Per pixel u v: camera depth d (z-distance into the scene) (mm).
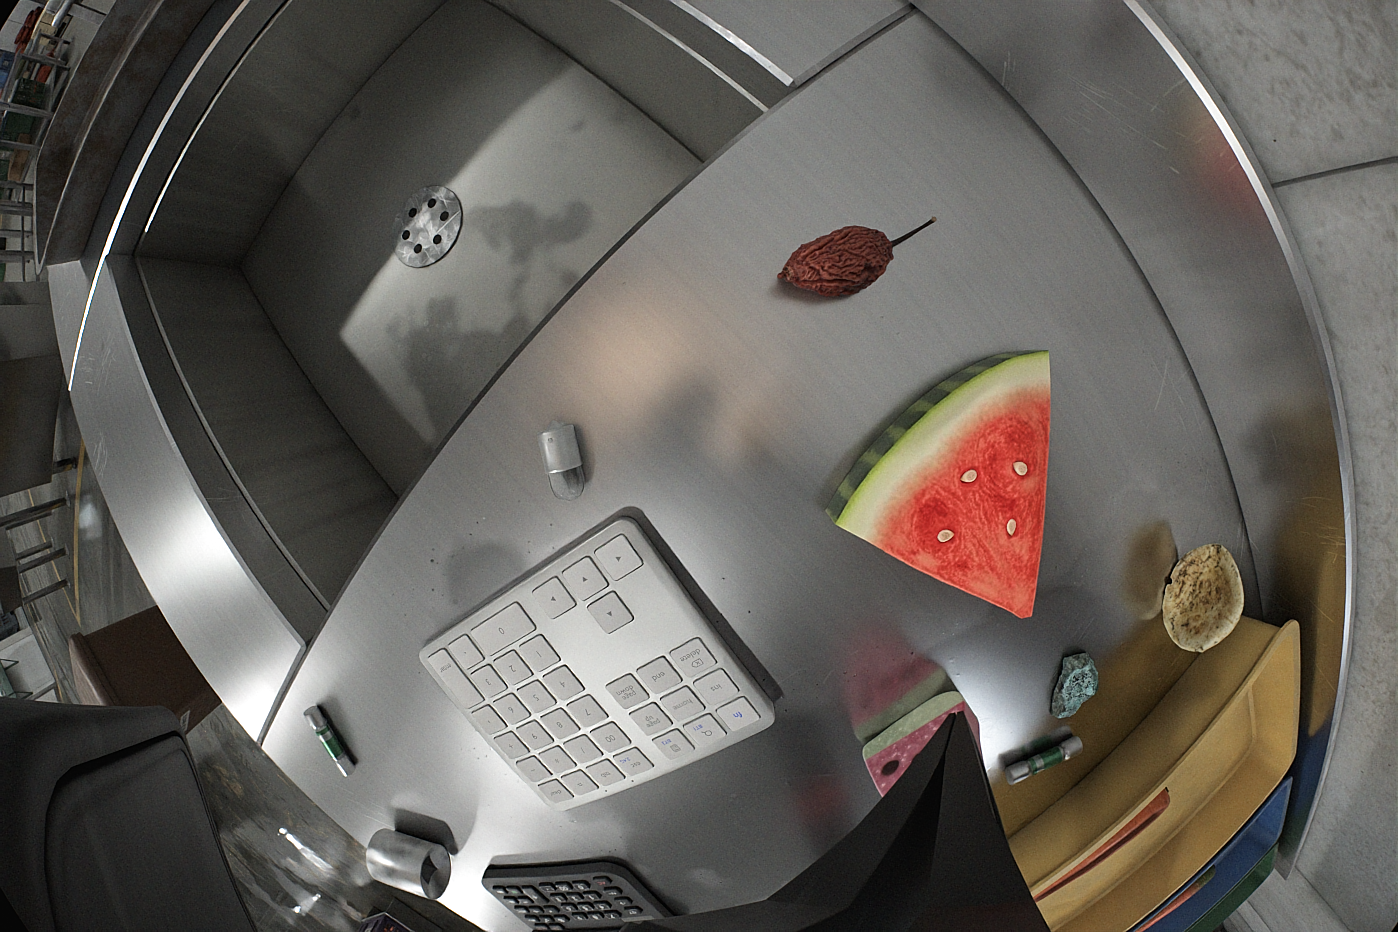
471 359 404
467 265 390
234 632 240
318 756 255
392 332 401
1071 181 182
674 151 371
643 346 203
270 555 257
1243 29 52
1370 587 102
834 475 210
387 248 387
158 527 231
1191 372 195
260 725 256
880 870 63
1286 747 189
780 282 197
